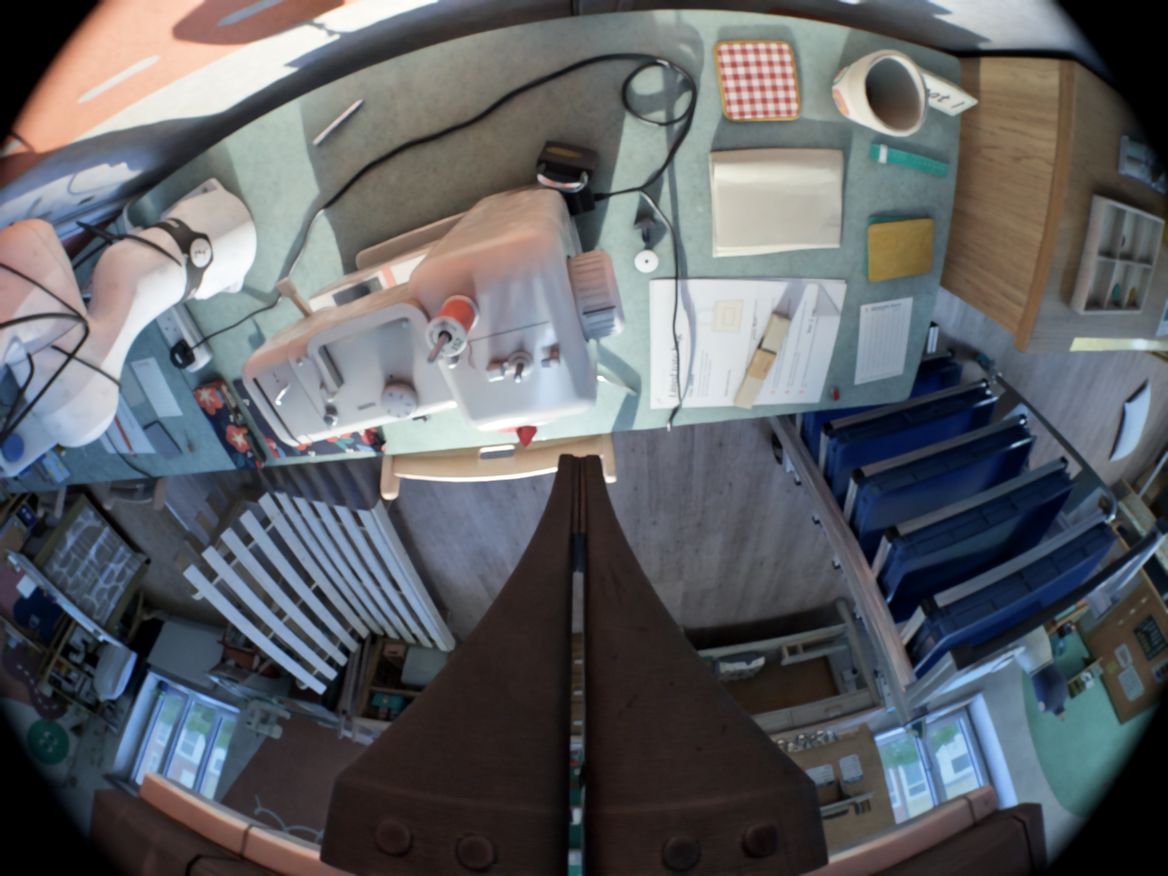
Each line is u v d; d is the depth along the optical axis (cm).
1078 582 54.9
